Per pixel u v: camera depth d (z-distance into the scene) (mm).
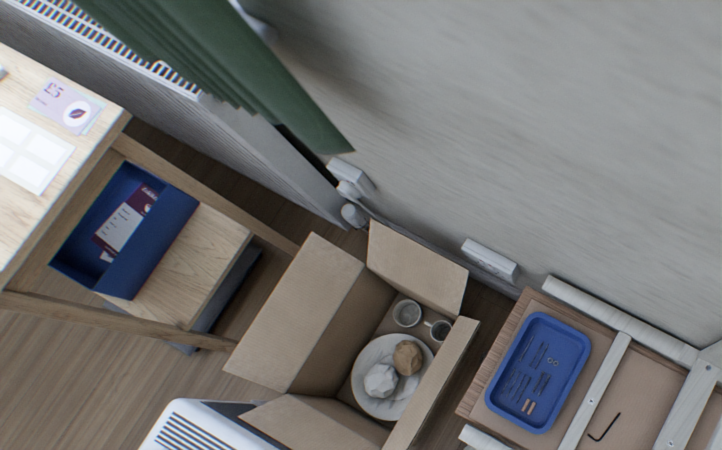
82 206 901
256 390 1499
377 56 571
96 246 1289
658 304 894
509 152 628
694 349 1016
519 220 856
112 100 1409
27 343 1536
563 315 1062
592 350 1048
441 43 481
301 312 1204
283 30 635
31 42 1176
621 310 1064
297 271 1182
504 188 752
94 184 902
